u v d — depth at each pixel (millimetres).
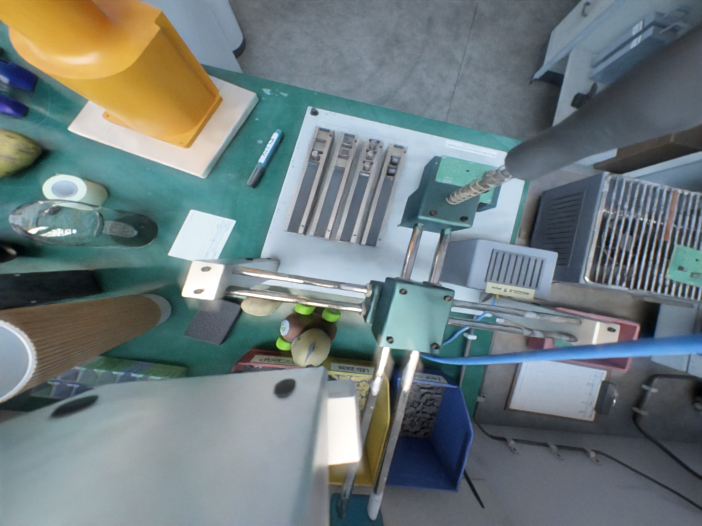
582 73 939
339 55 1036
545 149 51
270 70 999
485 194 223
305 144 232
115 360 215
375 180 239
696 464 301
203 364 227
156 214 227
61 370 133
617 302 330
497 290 184
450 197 97
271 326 236
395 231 240
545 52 1128
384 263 237
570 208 264
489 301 231
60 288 189
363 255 235
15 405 208
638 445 322
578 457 278
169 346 224
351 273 233
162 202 228
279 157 243
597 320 140
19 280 168
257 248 237
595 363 292
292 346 170
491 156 255
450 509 177
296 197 209
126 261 223
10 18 118
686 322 288
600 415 320
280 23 1011
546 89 1153
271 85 244
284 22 1013
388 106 1055
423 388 231
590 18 889
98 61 145
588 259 233
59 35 129
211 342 218
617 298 330
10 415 211
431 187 101
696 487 261
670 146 728
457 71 1100
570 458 274
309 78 1017
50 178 201
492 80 1120
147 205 226
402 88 1065
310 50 1022
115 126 216
